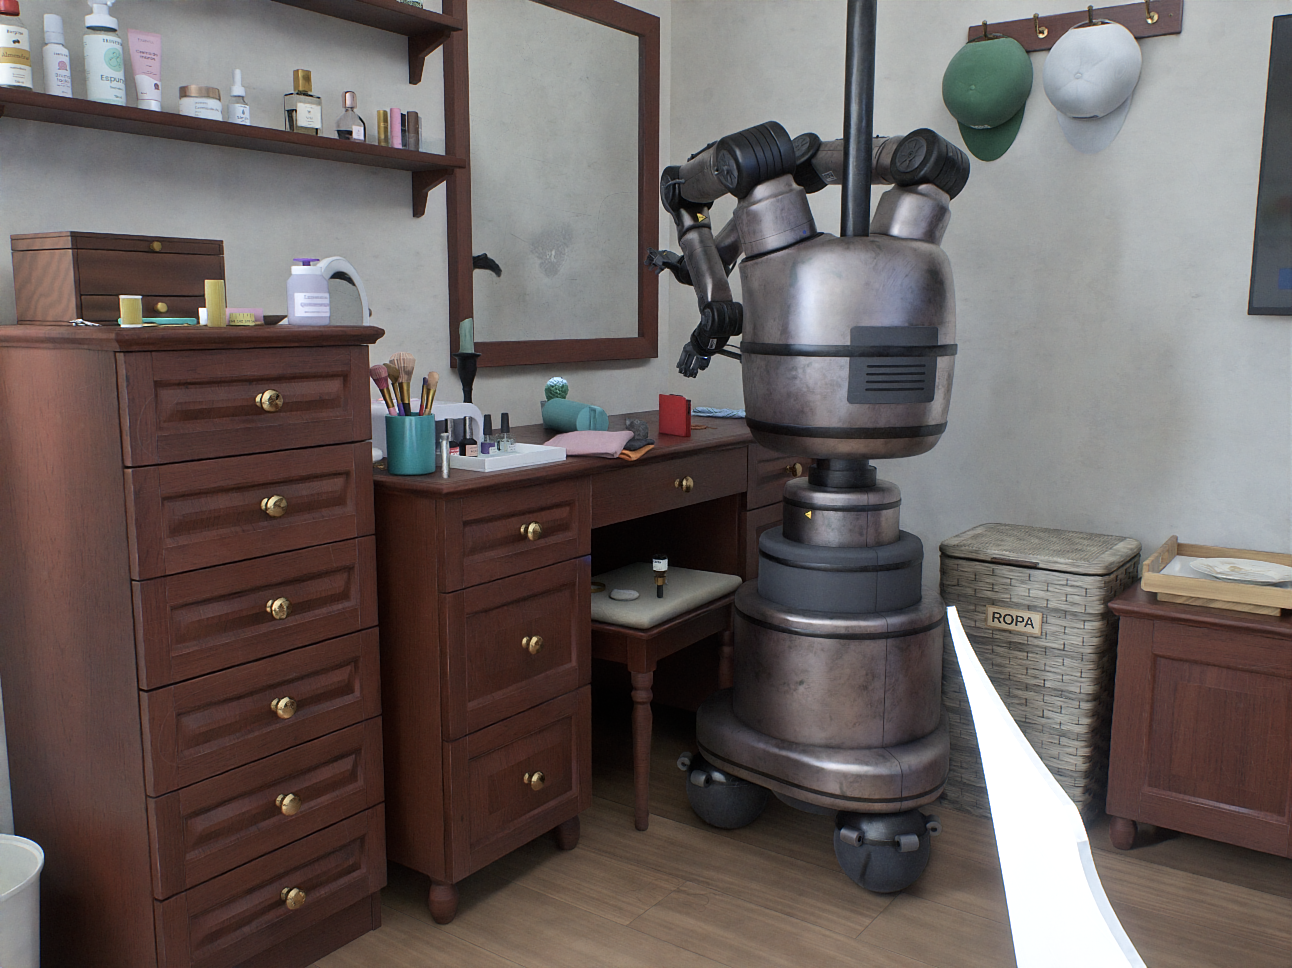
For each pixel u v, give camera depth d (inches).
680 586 94.66
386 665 74.87
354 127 81.62
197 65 75.14
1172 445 94.84
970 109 96.09
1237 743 79.72
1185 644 80.83
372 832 72.93
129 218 72.35
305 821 68.43
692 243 89.74
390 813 76.56
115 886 63.49
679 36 117.08
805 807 83.87
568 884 81.10
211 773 62.77
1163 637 81.63
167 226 74.50
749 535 101.03
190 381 59.54
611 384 115.11
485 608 73.88
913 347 75.37
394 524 72.67
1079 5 94.68
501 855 77.49
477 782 75.11
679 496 91.21
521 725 77.90
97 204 70.59
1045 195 98.17
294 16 80.82
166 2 72.99
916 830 77.84
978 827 90.35
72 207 69.36
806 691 79.35
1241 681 79.21
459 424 86.61
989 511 104.57
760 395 79.81
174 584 59.83
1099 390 97.64
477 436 85.72
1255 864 84.49
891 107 105.07
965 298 103.35
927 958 72.03
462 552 71.58
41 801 67.33
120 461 57.63
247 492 63.27
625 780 99.06
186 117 69.38
